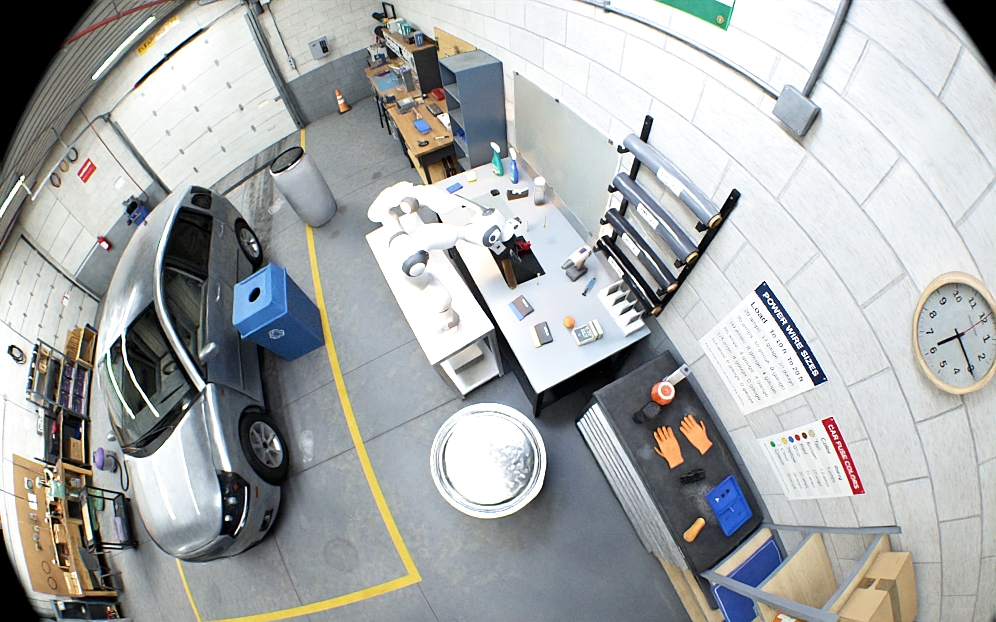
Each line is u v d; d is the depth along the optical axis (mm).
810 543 927
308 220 3277
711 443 1493
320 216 3303
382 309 2963
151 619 1429
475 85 1797
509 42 1499
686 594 1861
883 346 557
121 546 1639
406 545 2201
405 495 2350
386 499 2336
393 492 2358
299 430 2542
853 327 650
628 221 1546
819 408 869
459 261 2866
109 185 2335
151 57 1358
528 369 1766
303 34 3045
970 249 202
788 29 365
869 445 663
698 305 1348
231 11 1832
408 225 2186
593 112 1308
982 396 218
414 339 2838
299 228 3462
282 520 2231
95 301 3365
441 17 2017
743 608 1156
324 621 1899
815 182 590
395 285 1997
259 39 2632
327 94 4321
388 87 3174
